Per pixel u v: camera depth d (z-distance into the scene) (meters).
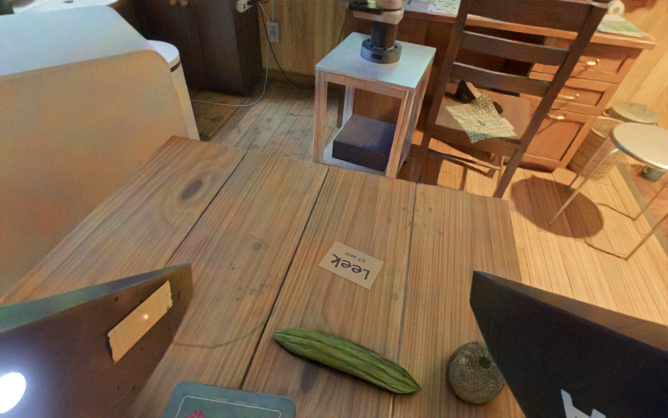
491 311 0.086
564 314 0.064
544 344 0.069
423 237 0.616
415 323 0.499
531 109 1.782
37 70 0.682
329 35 2.360
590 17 1.018
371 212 0.652
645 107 2.114
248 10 2.200
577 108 1.727
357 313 0.504
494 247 0.609
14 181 0.769
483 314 0.091
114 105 0.804
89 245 0.561
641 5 1.869
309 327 0.485
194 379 0.429
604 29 1.500
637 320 0.059
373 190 0.696
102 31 0.834
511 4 1.062
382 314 0.506
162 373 0.431
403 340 0.480
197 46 2.222
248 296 0.513
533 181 1.966
